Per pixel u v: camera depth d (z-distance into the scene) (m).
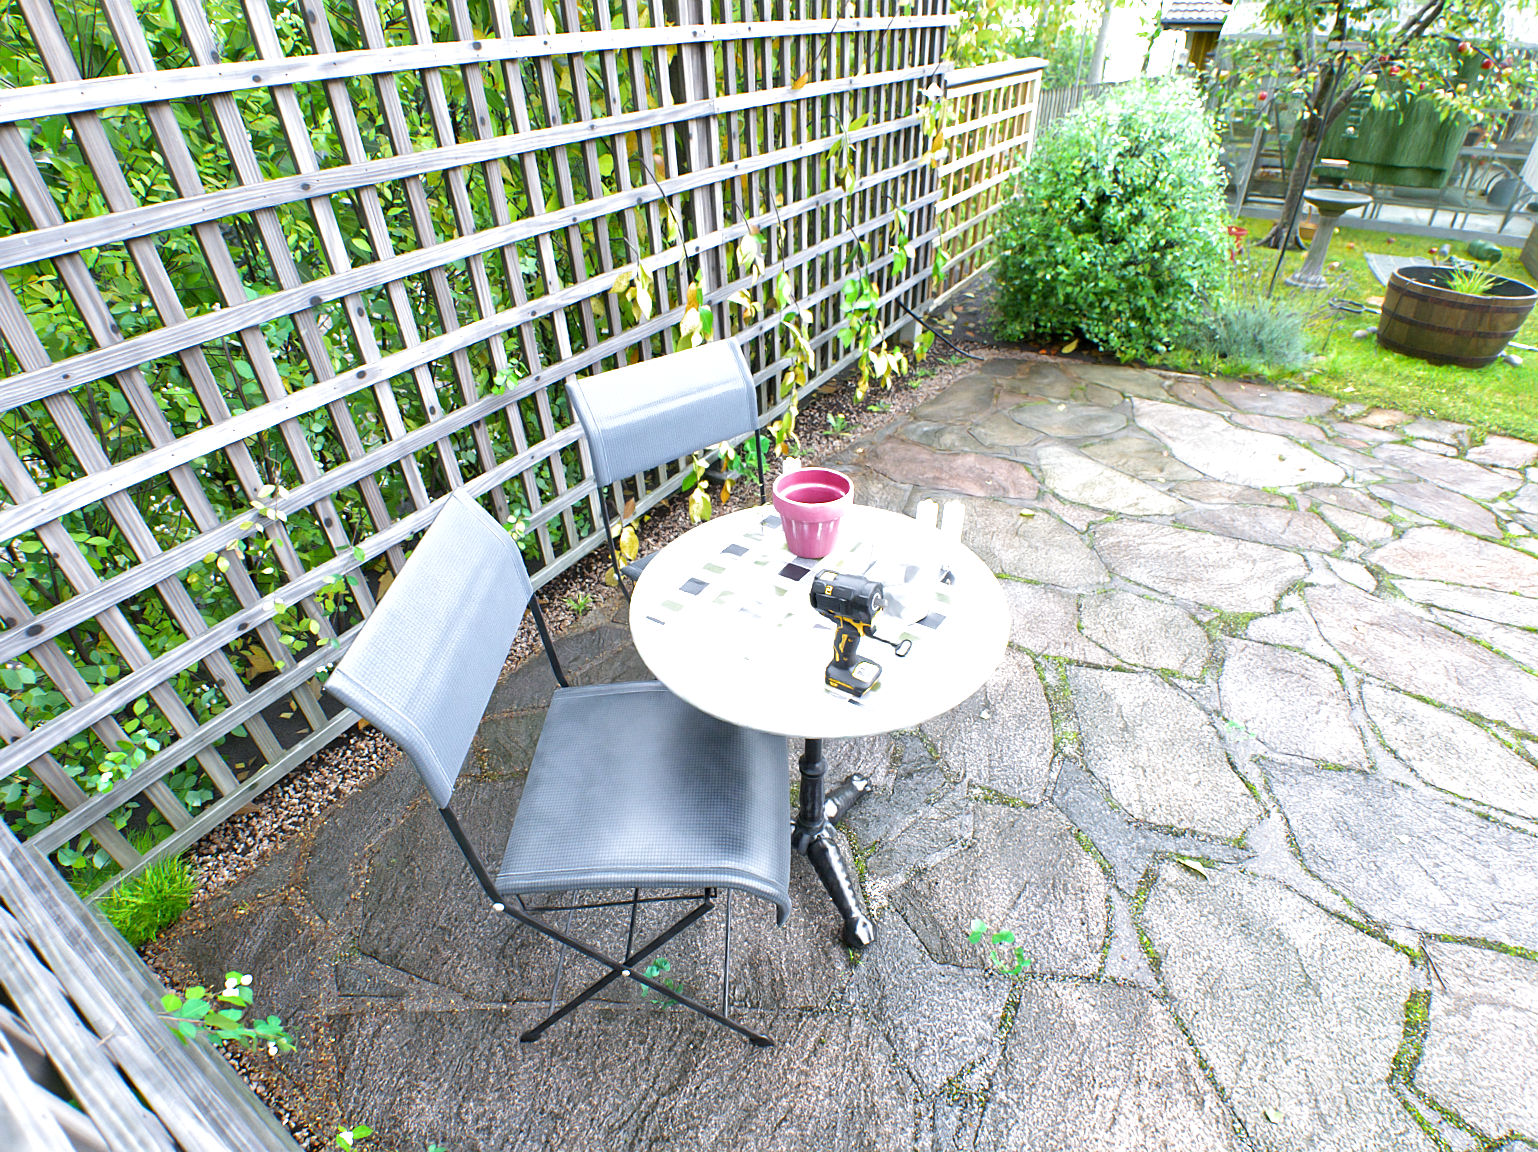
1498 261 6.277
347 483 1.758
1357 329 4.756
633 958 1.229
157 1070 0.722
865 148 3.377
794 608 1.263
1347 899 1.595
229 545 1.540
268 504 1.620
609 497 3.095
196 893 1.660
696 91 2.393
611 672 2.245
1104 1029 1.400
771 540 1.437
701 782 1.266
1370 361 4.269
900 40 3.666
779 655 1.169
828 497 1.413
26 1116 0.352
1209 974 1.477
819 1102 1.313
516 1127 1.285
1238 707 2.074
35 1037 0.566
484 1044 1.398
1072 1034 1.395
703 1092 1.330
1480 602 2.434
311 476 1.704
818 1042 1.397
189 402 1.702
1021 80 4.806
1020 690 2.152
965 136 4.369
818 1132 1.275
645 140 2.247
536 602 1.391
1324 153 7.112
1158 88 4.294
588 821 1.215
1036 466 3.272
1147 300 4.254
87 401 1.641
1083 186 4.077
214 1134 0.694
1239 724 1.956
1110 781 1.881
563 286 2.336
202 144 1.879
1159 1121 1.271
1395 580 2.543
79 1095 0.532
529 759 1.975
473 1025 1.427
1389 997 1.422
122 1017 0.779
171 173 1.316
